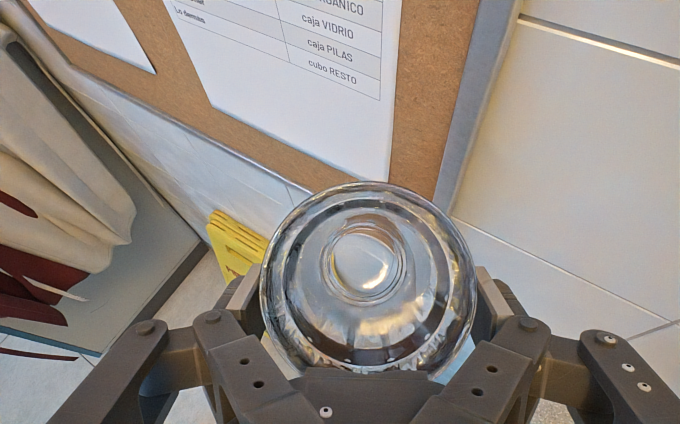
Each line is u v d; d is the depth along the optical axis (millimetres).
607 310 339
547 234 304
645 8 157
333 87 288
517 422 98
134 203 1063
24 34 687
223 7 285
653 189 220
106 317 1257
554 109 215
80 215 877
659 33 161
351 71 263
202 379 122
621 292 309
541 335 112
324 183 431
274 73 317
